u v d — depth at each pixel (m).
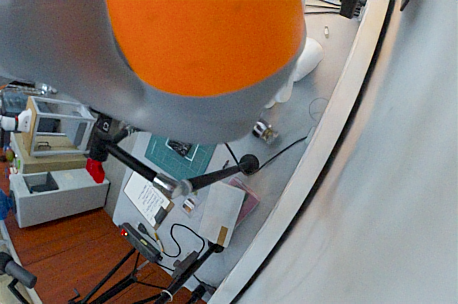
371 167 0.198
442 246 0.056
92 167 0.227
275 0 0.074
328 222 0.249
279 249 0.463
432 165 0.091
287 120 0.521
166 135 0.142
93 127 1.971
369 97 0.338
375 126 0.242
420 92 0.138
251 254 0.468
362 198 0.183
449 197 0.066
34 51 0.095
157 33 0.077
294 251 0.325
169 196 0.215
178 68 0.091
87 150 1.927
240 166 0.428
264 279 0.400
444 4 0.104
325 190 0.363
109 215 1.896
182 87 0.103
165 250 0.679
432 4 0.132
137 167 0.218
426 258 0.063
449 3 0.094
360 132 0.309
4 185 1.269
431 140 0.101
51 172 1.418
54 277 0.958
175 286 0.371
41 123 2.022
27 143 1.291
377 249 0.110
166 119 0.134
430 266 0.057
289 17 0.086
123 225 0.716
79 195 1.524
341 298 0.113
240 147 0.570
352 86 0.380
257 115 0.150
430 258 0.060
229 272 0.567
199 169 0.614
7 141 1.637
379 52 0.377
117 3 0.073
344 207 0.222
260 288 0.376
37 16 0.085
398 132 0.162
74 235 1.408
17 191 0.993
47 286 0.863
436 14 0.122
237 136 0.148
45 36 0.096
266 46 0.088
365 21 0.356
